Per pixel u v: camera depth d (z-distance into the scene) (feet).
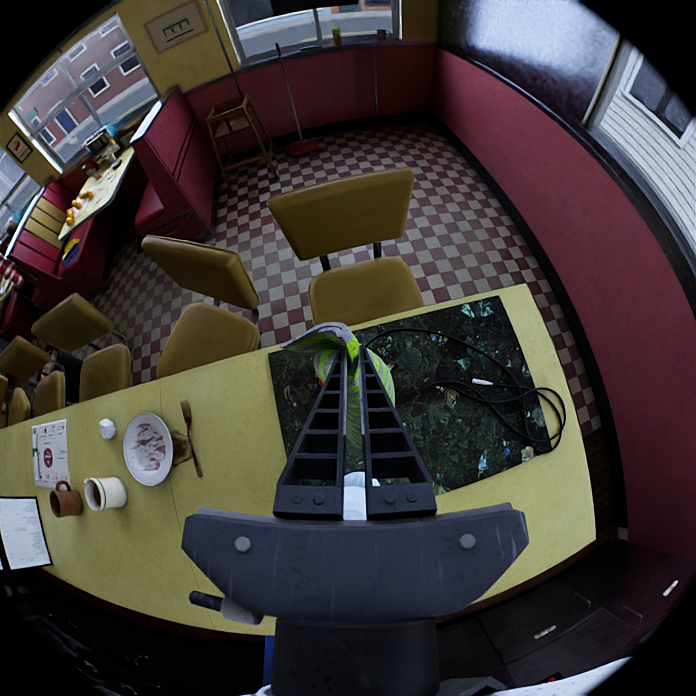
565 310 4.813
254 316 3.466
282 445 1.782
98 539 1.613
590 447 4.014
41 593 2.743
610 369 3.753
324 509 0.310
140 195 7.295
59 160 4.414
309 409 1.827
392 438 0.422
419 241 5.756
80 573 1.468
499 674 1.522
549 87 2.577
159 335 5.776
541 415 1.629
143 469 1.768
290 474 0.368
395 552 0.248
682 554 1.249
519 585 3.390
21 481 1.848
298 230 2.588
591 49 1.211
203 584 1.485
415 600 0.201
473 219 5.834
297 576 0.228
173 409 1.937
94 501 1.514
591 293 3.919
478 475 1.574
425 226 5.872
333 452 0.446
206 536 0.261
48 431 2.018
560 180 3.662
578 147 2.830
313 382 1.880
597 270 3.597
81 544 1.588
